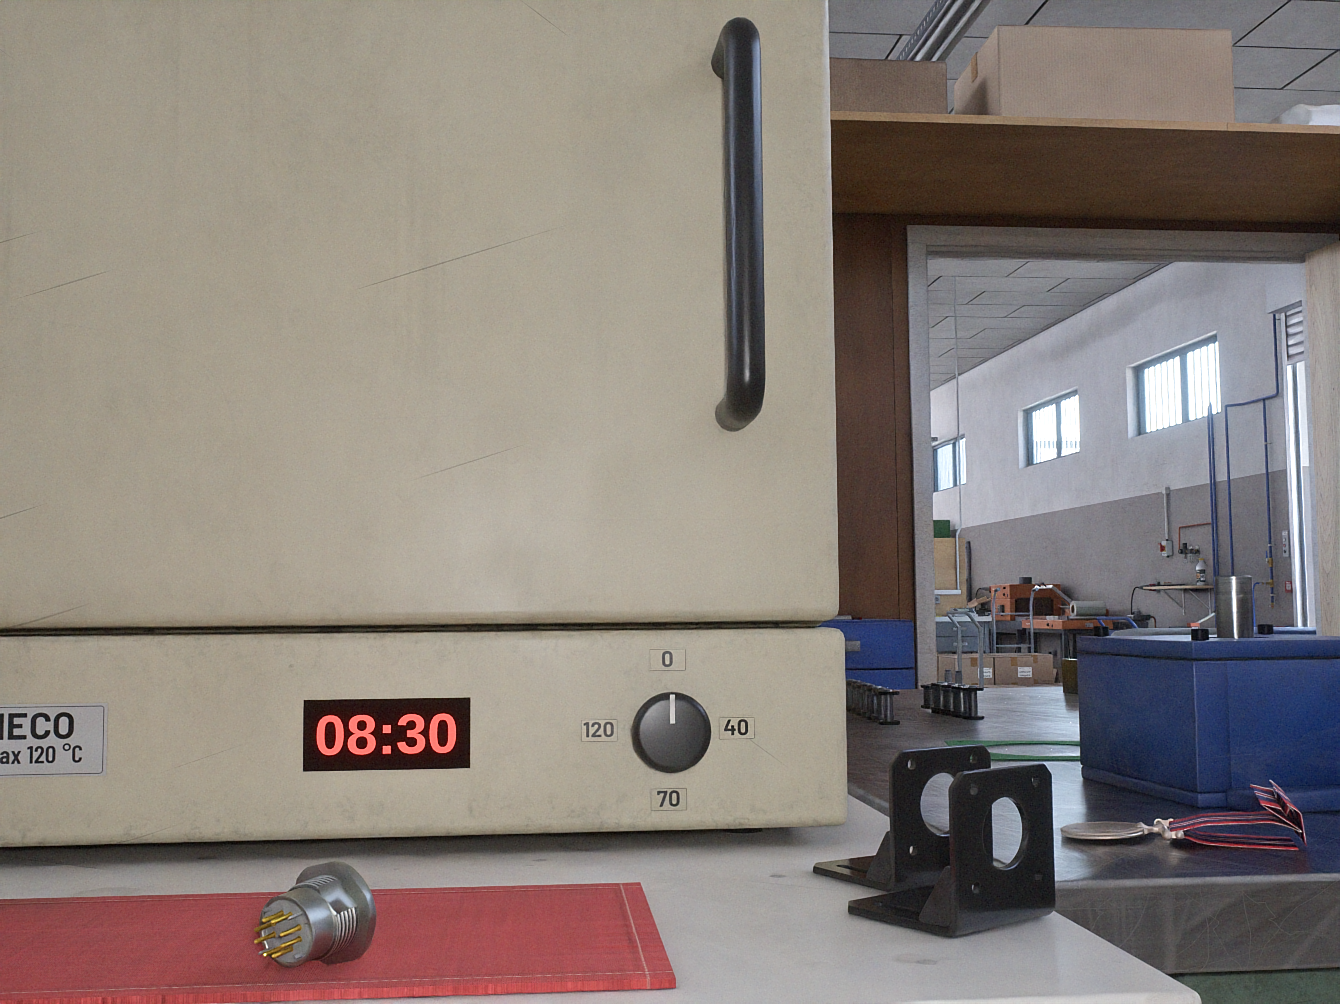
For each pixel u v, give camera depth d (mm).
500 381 611
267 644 592
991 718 1287
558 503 609
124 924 456
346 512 599
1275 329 10861
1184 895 532
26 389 590
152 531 590
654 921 454
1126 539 13638
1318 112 3479
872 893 510
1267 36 7626
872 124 3132
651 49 629
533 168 619
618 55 627
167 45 607
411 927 448
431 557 602
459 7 622
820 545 620
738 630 615
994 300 14194
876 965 408
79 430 591
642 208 623
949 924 439
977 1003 371
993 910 446
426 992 378
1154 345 13033
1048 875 464
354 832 590
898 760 510
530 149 620
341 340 605
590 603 607
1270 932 534
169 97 605
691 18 632
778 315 626
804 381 625
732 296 579
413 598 599
